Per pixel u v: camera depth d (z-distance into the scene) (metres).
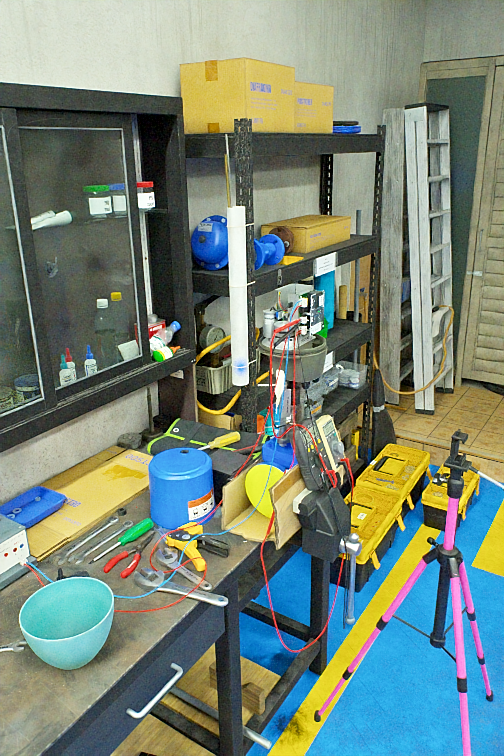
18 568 1.476
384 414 3.373
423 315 3.779
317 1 2.748
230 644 1.578
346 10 2.984
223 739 1.718
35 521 1.660
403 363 4.301
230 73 1.948
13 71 1.582
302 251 2.565
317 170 3.028
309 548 1.661
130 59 1.901
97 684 1.183
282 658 2.288
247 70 1.929
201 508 1.661
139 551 1.556
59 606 1.295
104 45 1.809
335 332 3.054
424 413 4.008
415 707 2.079
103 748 1.214
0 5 1.521
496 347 4.198
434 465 3.640
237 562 1.523
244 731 1.806
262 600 2.583
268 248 2.238
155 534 1.640
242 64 1.918
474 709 2.067
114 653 1.255
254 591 1.650
